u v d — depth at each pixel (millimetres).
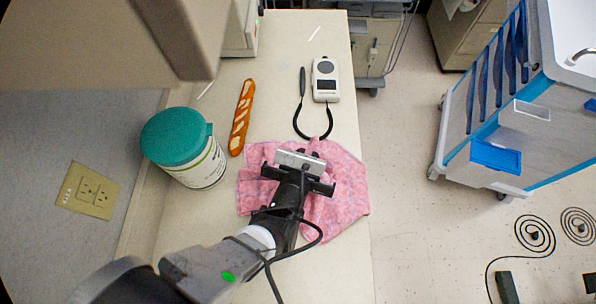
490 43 1295
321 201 587
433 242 1449
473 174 1199
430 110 1841
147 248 552
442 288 1347
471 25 1580
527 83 885
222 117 733
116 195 481
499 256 1417
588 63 771
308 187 501
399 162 1663
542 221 1501
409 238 1458
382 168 1644
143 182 542
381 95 1895
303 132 713
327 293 543
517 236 1457
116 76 136
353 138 706
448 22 1833
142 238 535
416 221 1500
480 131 1109
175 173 527
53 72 133
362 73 1695
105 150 460
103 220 455
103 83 141
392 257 1414
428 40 2150
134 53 123
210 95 766
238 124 692
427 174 1609
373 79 1705
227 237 293
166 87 144
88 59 126
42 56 123
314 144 646
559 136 978
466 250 1430
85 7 101
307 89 778
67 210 383
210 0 134
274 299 537
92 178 425
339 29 893
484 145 1131
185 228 599
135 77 137
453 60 1837
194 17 115
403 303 1317
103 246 455
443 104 1654
